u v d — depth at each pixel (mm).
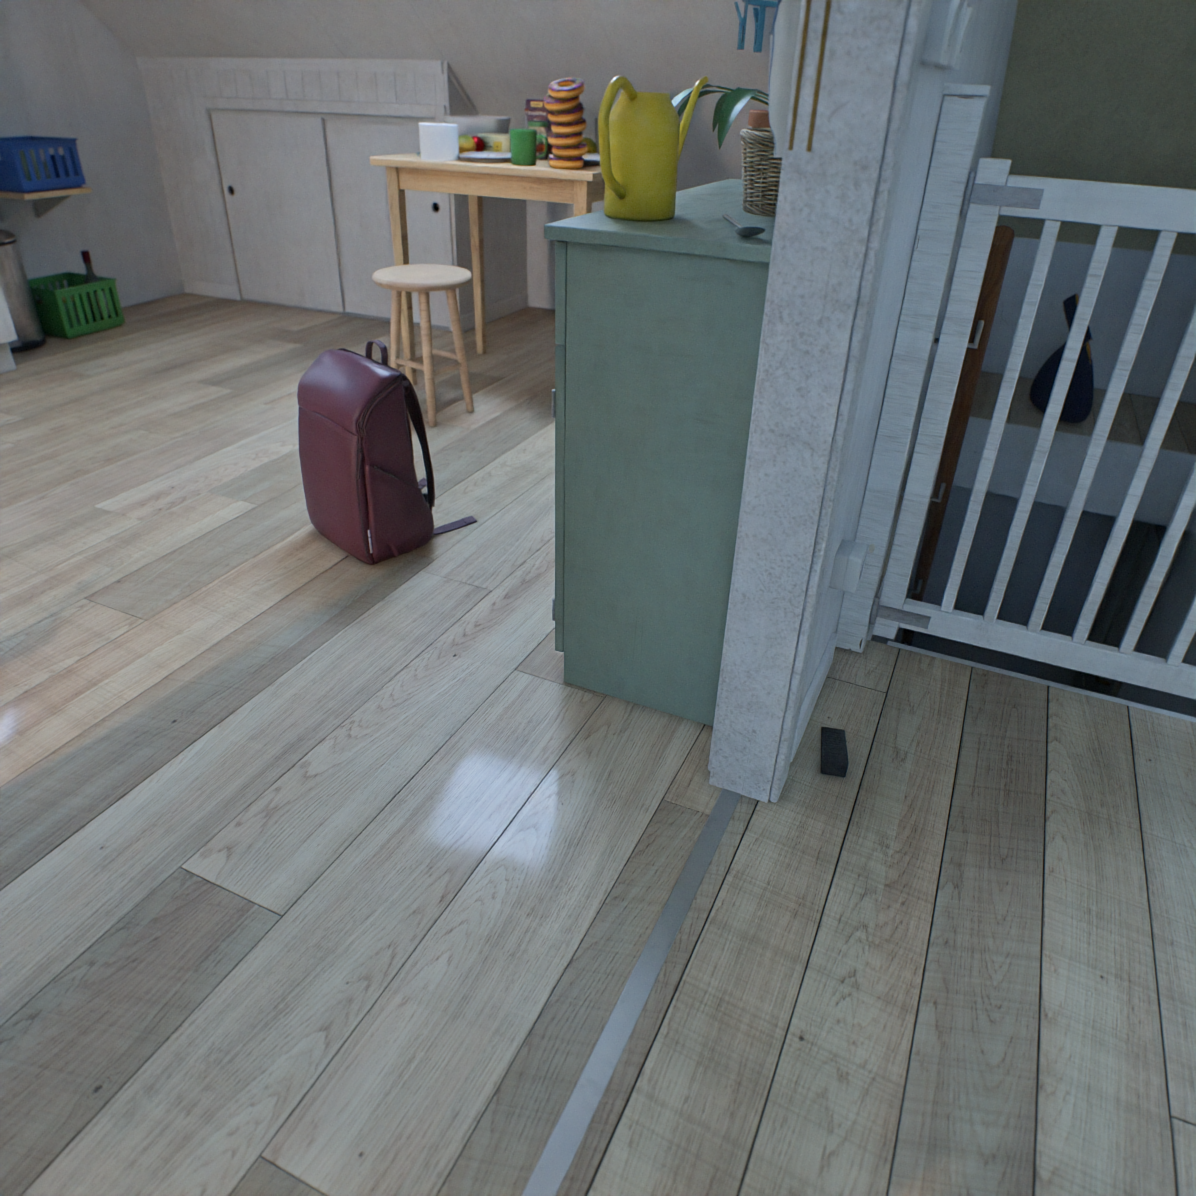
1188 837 1339
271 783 1377
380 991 1071
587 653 1578
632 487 1372
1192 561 2842
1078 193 1241
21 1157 883
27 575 1903
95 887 1187
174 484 2343
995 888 1243
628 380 1287
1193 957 1149
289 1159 896
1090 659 1561
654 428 1307
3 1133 902
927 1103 972
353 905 1181
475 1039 1021
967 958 1140
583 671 1603
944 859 1288
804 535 1133
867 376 1228
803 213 948
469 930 1154
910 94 884
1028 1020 1065
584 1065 999
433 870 1239
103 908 1158
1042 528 3974
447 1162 901
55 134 3564
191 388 3044
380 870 1235
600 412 1332
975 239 1321
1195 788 1436
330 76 3475
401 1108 948
